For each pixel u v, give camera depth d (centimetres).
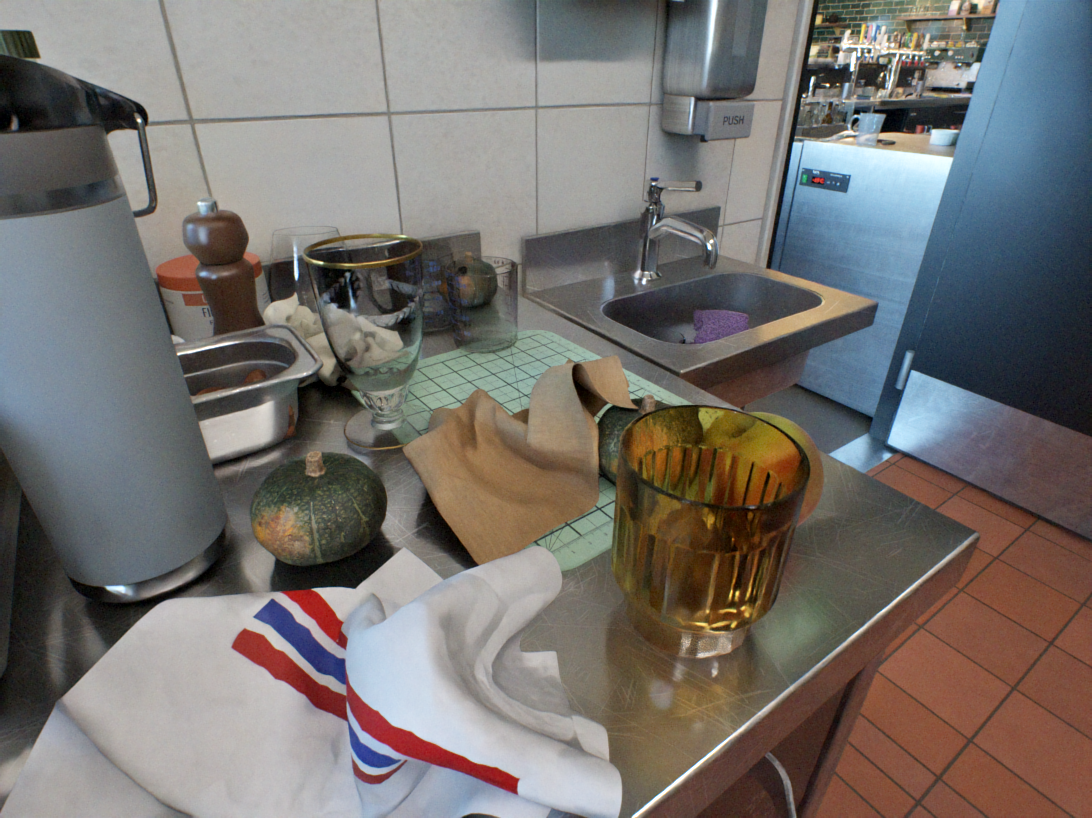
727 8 77.7
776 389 87.6
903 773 113.2
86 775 22.1
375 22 63.7
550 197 85.2
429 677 19.4
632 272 95.0
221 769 21.7
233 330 49.6
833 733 46.7
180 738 21.7
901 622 34.7
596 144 86.0
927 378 192.2
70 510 28.1
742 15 79.5
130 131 55.8
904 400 200.3
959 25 720.7
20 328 23.9
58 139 22.8
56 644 29.9
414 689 19.3
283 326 49.1
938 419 192.9
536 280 87.8
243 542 36.4
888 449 209.0
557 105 80.0
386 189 71.6
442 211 76.7
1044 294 160.8
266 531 32.4
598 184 89.0
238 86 59.2
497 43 72.1
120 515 28.9
